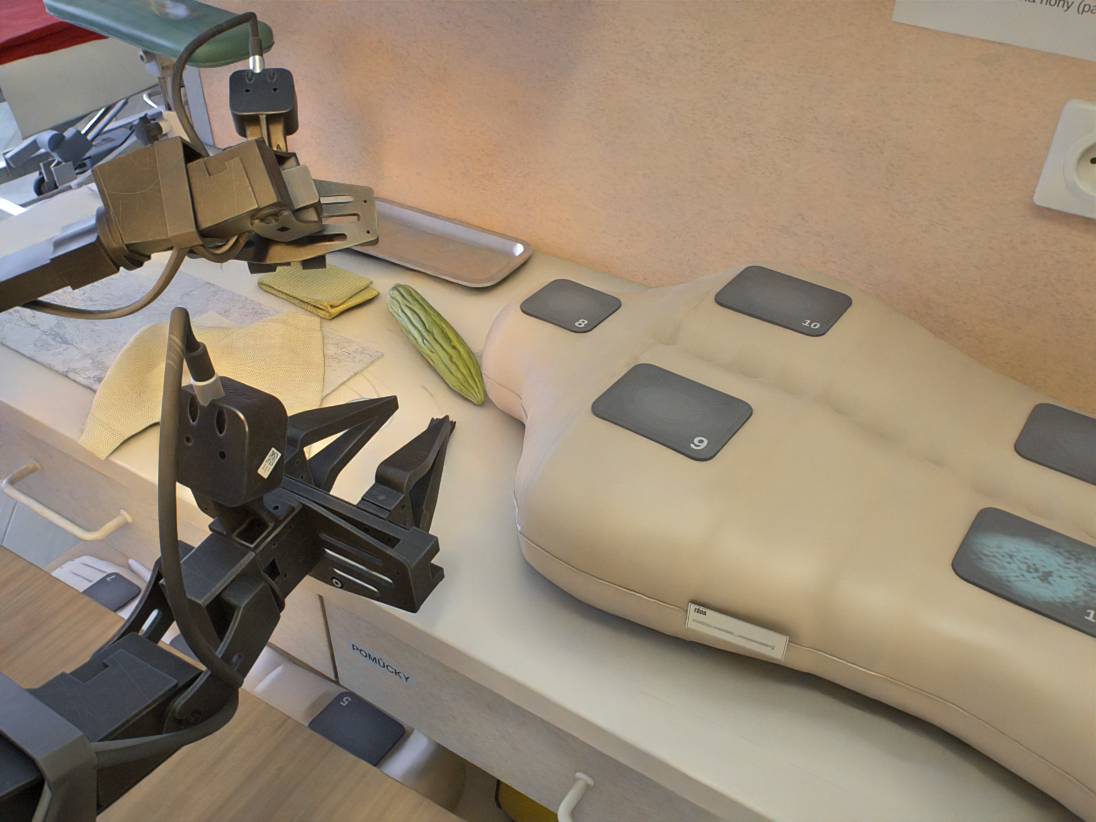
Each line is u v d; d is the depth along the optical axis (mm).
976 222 794
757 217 899
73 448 806
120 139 2986
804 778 565
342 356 887
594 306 759
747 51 823
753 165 874
